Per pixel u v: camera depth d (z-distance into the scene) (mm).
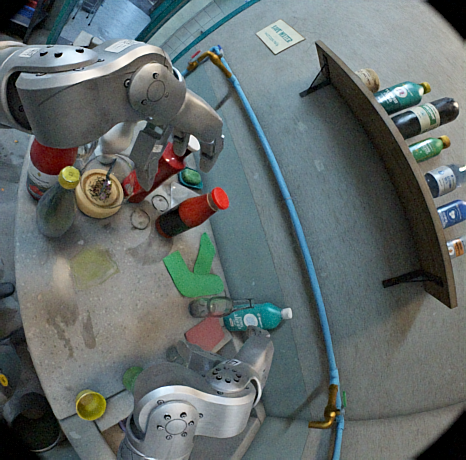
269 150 572
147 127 164
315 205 527
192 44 882
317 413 450
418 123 271
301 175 551
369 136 421
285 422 486
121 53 69
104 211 347
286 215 576
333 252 493
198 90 814
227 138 704
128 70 76
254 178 640
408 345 337
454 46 199
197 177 688
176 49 1604
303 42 520
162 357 359
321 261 511
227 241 689
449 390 216
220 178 716
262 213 621
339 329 463
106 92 71
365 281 436
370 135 411
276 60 588
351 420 377
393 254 397
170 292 458
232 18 722
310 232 533
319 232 519
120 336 305
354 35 405
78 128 71
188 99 138
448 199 306
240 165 669
